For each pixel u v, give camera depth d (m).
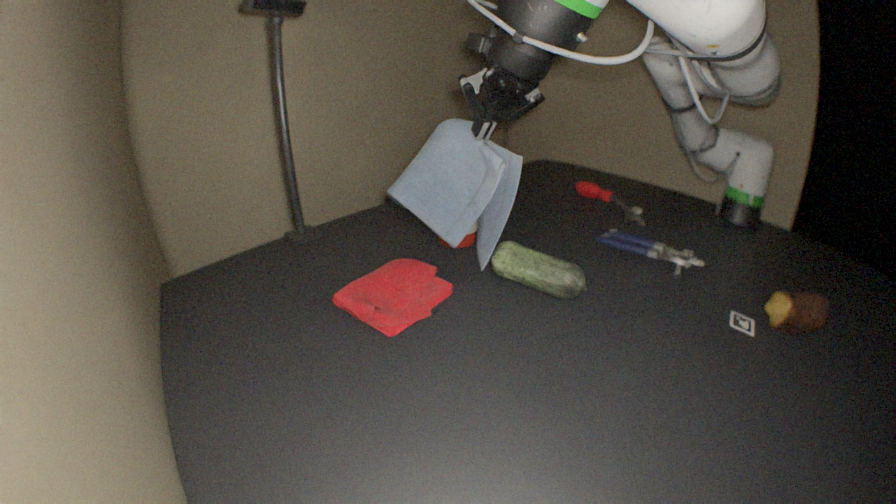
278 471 0.200
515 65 0.311
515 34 0.266
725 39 0.138
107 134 0.412
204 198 0.855
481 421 0.257
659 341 0.325
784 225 0.822
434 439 0.241
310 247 0.565
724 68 0.239
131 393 0.261
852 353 0.193
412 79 1.259
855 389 0.144
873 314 0.229
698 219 0.675
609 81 1.250
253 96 0.860
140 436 0.227
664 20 0.166
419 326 0.377
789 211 0.791
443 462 0.221
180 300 0.401
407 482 0.204
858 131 0.428
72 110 0.234
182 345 0.316
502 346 0.343
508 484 0.200
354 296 0.389
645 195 0.836
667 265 0.482
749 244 0.542
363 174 1.264
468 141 0.454
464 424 0.255
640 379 0.280
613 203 0.765
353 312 0.374
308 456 0.218
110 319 0.285
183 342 0.322
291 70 0.914
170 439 0.308
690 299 0.391
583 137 1.458
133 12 0.465
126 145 0.568
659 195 0.843
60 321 0.155
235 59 0.769
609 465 0.202
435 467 0.217
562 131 1.533
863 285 0.315
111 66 0.421
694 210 0.734
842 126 0.490
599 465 0.204
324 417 0.257
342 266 0.503
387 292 0.413
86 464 0.102
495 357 0.329
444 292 0.413
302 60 0.925
